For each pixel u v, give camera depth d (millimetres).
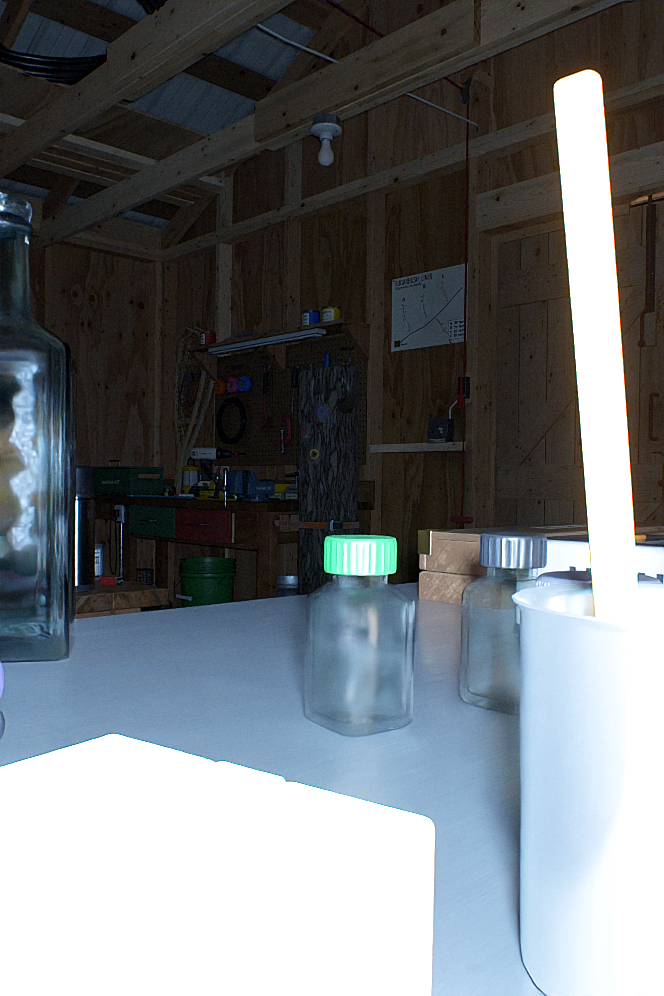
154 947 68
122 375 5180
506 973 141
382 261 3971
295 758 253
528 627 138
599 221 116
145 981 63
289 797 102
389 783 233
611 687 122
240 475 3541
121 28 3879
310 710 307
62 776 108
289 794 103
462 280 3646
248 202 4746
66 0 3665
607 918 123
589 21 3188
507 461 3476
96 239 4937
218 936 70
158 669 370
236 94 4505
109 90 2794
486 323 3520
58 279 4874
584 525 714
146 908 75
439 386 3746
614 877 122
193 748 261
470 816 210
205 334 4646
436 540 596
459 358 3663
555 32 3297
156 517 4116
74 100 3039
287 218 4362
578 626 125
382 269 3972
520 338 3448
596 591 127
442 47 2536
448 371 3708
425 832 94
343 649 421
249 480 3577
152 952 67
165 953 67
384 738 274
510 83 3455
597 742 123
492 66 3520
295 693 331
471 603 575
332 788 228
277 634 460
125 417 5202
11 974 64
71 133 3479
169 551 5298
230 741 269
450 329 3696
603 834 123
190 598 4322
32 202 4712
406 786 230
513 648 429
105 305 5087
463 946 150
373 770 243
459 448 3559
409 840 91
